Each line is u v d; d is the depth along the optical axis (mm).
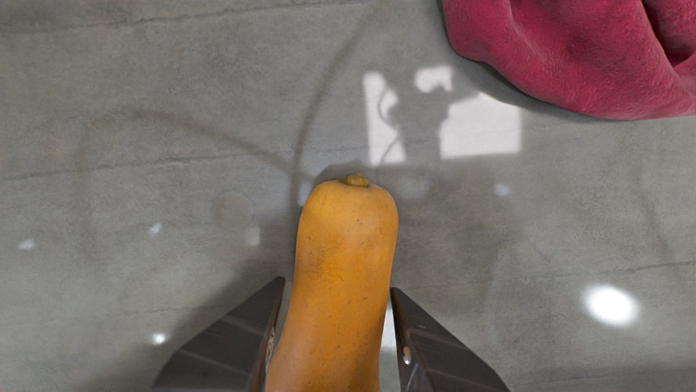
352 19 139
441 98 145
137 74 142
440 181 152
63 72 142
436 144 149
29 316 162
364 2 138
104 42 140
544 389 173
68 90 143
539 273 161
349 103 145
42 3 137
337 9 138
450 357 94
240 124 146
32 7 137
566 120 148
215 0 137
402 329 115
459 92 145
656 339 168
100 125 146
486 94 145
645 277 162
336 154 149
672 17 112
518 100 146
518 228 157
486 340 167
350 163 150
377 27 140
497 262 160
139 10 137
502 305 164
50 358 167
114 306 162
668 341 169
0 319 162
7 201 152
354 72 143
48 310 162
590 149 150
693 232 158
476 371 90
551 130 148
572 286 162
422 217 155
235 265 159
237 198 153
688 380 173
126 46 140
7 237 155
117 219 154
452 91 145
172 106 145
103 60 141
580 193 154
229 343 86
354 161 150
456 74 143
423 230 156
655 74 114
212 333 90
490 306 164
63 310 162
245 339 89
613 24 107
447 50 142
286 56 141
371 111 146
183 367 76
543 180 153
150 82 143
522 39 120
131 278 159
